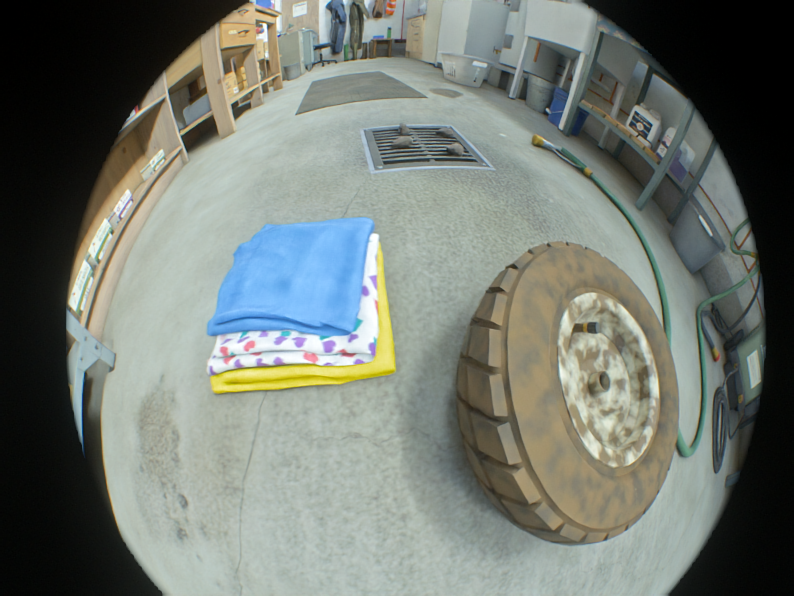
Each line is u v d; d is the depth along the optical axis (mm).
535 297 188
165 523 126
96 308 181
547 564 175
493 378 164
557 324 193
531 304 185
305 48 1439
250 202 388
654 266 409
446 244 352
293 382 241
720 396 254
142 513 107
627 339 213
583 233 415
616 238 438
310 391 251
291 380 241
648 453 142
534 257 215
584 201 485
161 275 303
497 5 537
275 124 625
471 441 181
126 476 122
